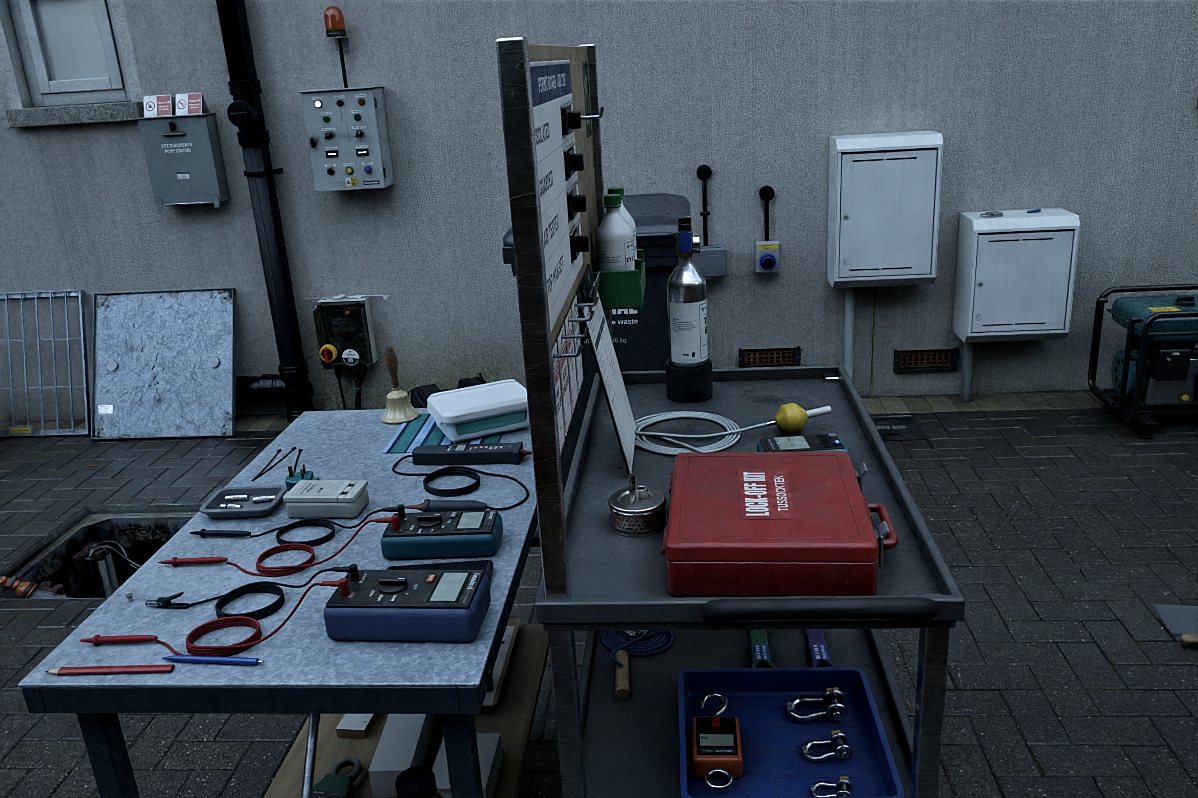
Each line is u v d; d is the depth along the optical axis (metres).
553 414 1.113
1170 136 3.882
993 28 3.805
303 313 4.431
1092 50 3.801
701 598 1.171
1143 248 4.037
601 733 1.517
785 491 1.322
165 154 4.133
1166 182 3.944
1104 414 3.987
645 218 2.963
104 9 4.111
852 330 4.182
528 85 0.998
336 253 4.326
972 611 2.684
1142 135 3.892
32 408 4.711
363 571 1.344
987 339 4.006
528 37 3.955
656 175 4.099
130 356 4.424
